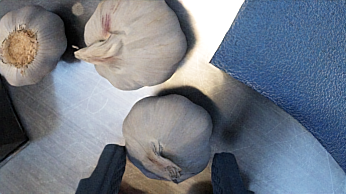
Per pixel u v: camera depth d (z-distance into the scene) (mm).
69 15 141
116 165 121
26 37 115
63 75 167
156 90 152
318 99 117
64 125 190
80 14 139
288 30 106
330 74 109
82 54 96
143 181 193
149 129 120
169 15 101
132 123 126
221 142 156
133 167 189
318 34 102
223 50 122
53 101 182
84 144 193
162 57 105
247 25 111
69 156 207
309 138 135
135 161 130
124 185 202
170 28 102
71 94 173
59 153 209
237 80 133
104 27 98
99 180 108
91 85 164
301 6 97
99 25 99
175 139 120
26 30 114
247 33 113
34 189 257
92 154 196
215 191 126
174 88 147
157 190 193
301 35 105
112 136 180
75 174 216
